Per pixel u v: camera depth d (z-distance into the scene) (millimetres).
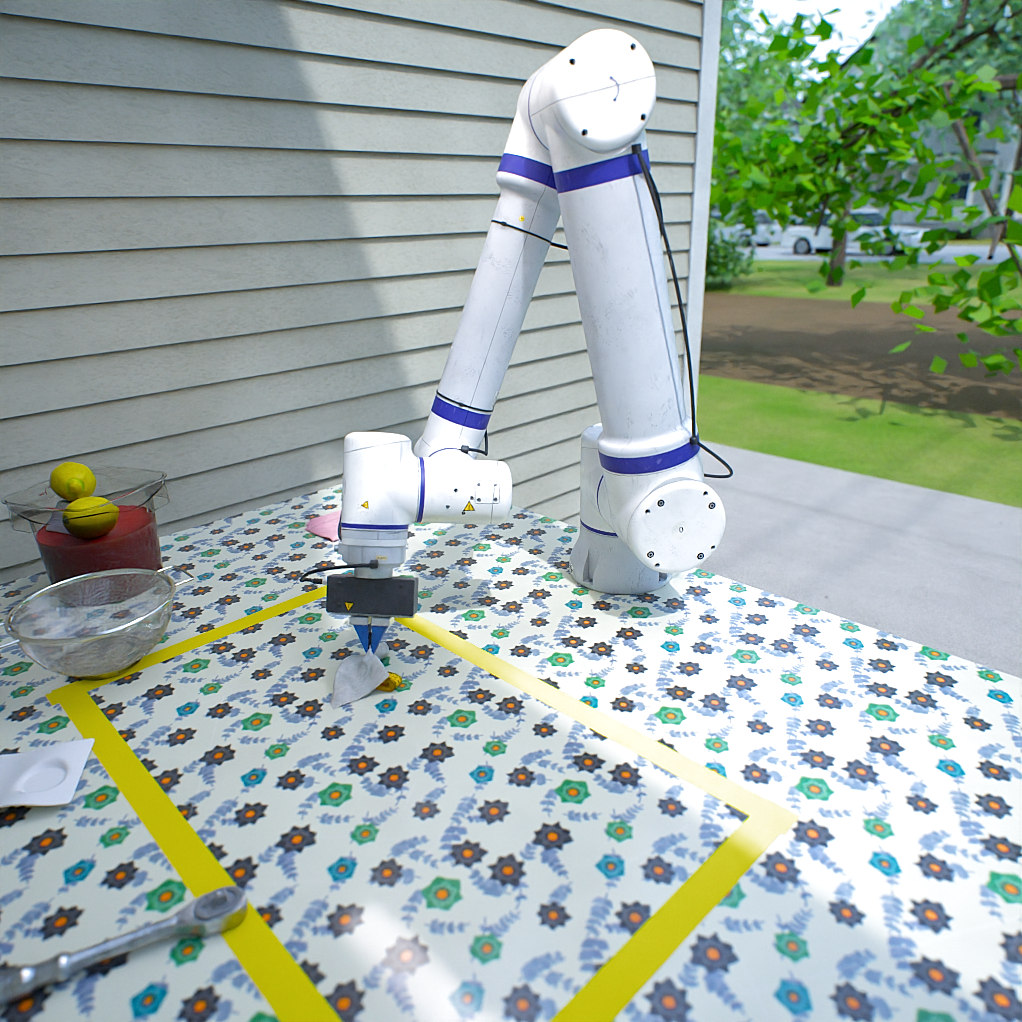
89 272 1639
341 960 714
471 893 780
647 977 688
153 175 1677
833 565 3471
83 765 962
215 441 1928
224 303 1858
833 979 681
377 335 2181
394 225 2127
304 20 1822
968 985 673
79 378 1676
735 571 3444
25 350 1590
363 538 1080
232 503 1994
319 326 2053
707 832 846
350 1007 671
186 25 1646
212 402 1896
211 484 1948
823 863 802
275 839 856
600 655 1191
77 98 1549
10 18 1446
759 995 670
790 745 979
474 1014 661
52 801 902
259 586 1453
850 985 676
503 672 1154
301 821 880
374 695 1109
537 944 723
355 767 964
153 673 1181
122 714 1084
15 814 905
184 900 782
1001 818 853
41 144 1528
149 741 1025
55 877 815
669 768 945
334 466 2187
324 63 1883
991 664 2695
